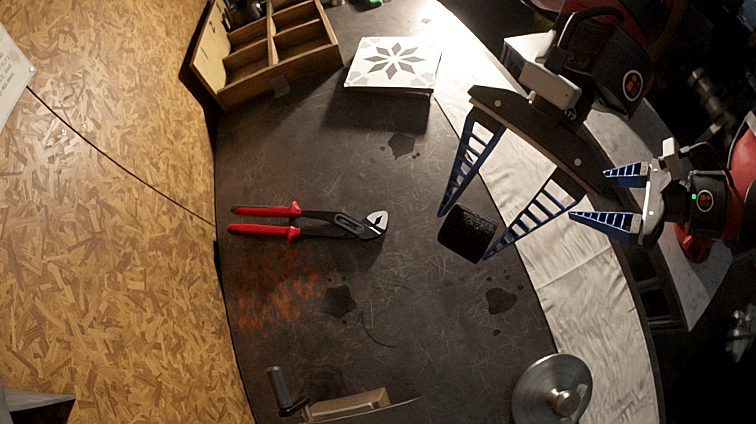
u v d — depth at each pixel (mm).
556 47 136
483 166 509
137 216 303
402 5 780
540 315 394
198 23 613
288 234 470
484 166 509
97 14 206
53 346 101
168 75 445
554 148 197
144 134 352
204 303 399
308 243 488
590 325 368
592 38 140
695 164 1322
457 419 344
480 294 422
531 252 436
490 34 2004
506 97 216
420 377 380
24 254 99
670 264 405
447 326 409
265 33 783
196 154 521
